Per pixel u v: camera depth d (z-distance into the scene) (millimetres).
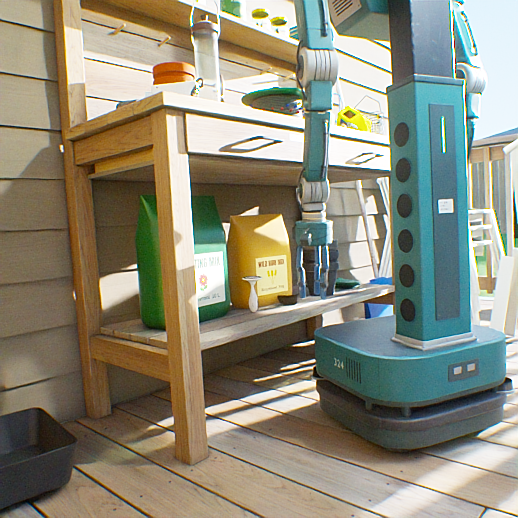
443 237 1159
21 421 1257
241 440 1291
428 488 1004
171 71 1504
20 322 1381
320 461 1150
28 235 1406
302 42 1190
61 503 1017
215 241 1523
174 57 1752
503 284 1728
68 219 1489
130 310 1654
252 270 1659
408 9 1124
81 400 1523
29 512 984
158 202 1148
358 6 1225
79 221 1443
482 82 1347
